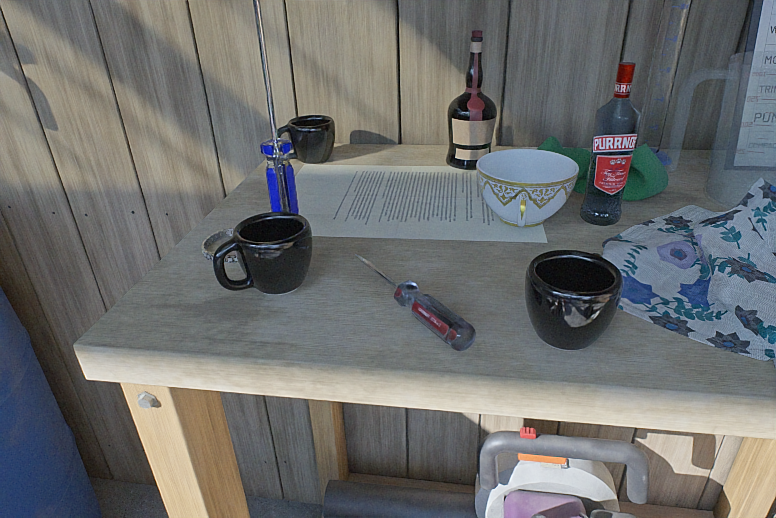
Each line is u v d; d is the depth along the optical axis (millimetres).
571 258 399
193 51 790
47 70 838
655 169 583
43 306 1088
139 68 814
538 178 591
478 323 418
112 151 892
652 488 1086
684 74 709
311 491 1252
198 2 755
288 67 781
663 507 1098
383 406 1085
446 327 387
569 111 753
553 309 361
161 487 516
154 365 407
